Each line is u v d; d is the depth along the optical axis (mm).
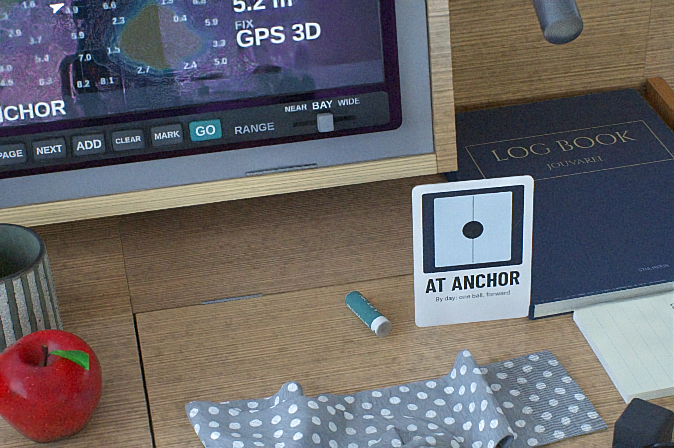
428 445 1009
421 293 1134
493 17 1369
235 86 1182
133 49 1157
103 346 1142
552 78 1419
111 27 1149
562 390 1083
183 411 1076
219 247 1250
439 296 1138
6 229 1127
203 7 1157
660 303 1156
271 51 1179
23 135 1162
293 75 1188
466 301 1143
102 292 1200
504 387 1087
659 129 1363
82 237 1267
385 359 1121
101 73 1158
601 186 1284
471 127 1374
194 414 1052
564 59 1410
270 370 1113
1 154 1159
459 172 1308
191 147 1191
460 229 1105
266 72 1183
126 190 1204
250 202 1307
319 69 1191
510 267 1129
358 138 1228
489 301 1145
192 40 1164
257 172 1216
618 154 1328
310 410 1039
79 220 1289
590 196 1271
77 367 1022
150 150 1185
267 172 1218
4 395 1016
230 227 1275
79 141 1168
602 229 1229
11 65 1143
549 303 1157
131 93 1167
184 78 1172
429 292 1135
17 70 1145
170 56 1164
